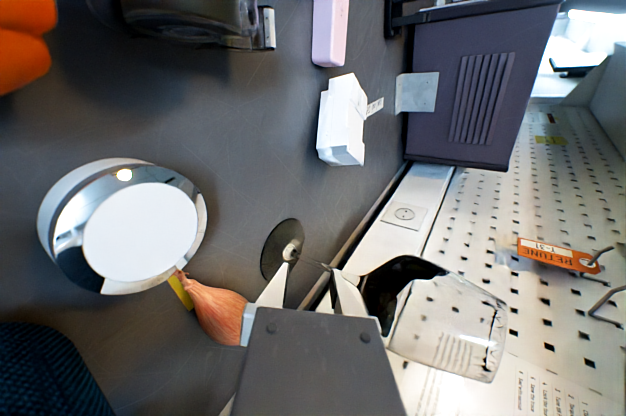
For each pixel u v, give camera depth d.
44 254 0.132
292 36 0.248
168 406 0.219
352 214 0.479
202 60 0.179
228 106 0.205
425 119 0.564
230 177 0.222
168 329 0.203
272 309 0.139
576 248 0.446
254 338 0.120
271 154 0.259
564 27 3.203
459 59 0.474
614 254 0.426
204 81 0.184
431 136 0.576
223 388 0.275
